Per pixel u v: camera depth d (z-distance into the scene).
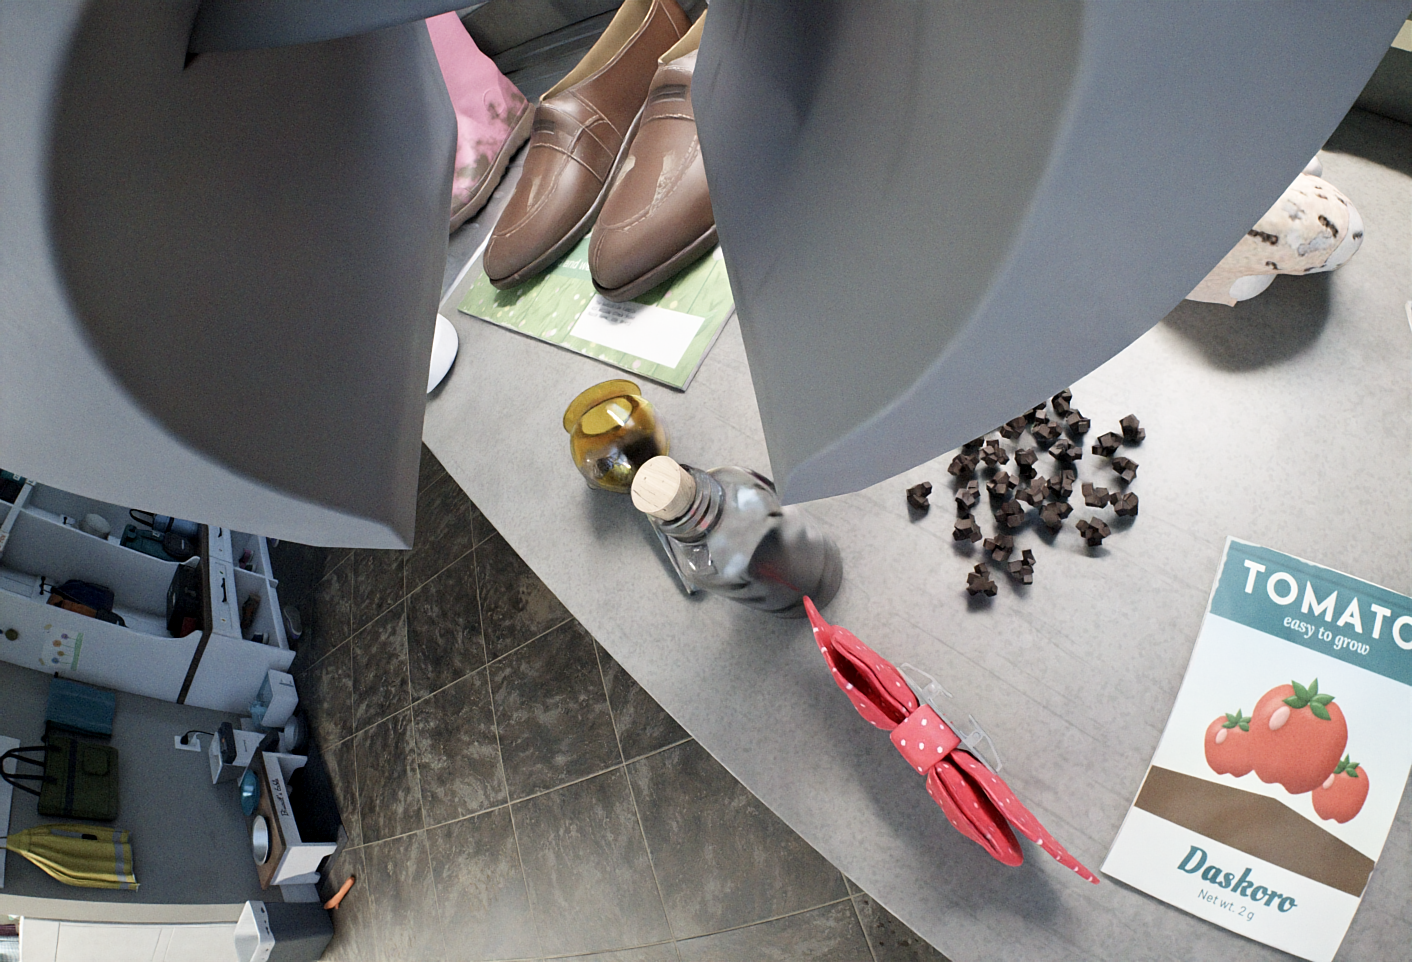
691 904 0.989
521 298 0.417
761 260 0.057
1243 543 0.135
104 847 1.057
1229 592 0.133
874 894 0.156
